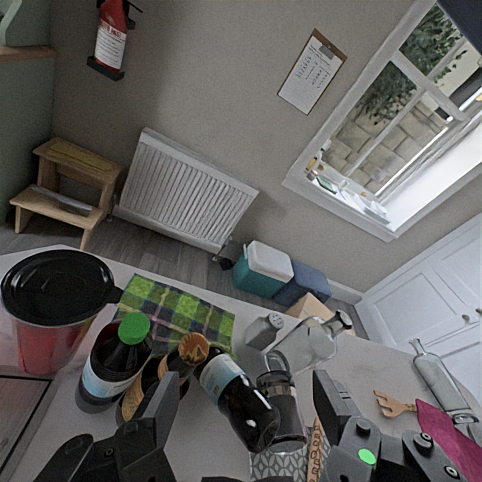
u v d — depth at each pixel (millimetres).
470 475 622
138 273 537
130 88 1326
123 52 1180
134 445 94
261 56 1260
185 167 1490
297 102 1393
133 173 1499
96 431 336
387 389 697
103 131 1461
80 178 1530
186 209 1690
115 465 94
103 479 93
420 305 2109
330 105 1422
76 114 1397
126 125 1445
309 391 556
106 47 1119
